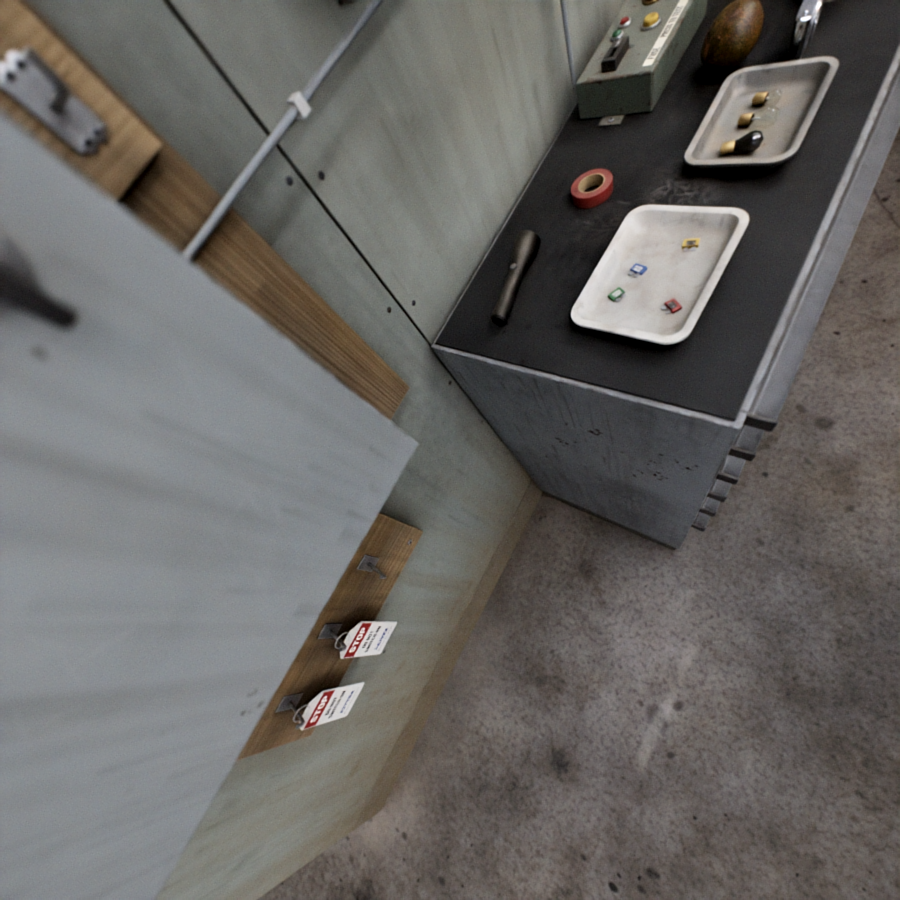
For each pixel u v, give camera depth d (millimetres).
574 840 1063
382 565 739
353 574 679
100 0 281
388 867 1213
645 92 638
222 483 280
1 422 185
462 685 1322
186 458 255
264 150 366
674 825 997
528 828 1112
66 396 199
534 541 1405
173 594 280
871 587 1014
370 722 1005
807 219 485
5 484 193
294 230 441
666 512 865
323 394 321
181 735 327
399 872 1196
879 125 525
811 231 477
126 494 235
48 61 250
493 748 1218
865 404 1164
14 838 252
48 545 214
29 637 222
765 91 577
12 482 195
